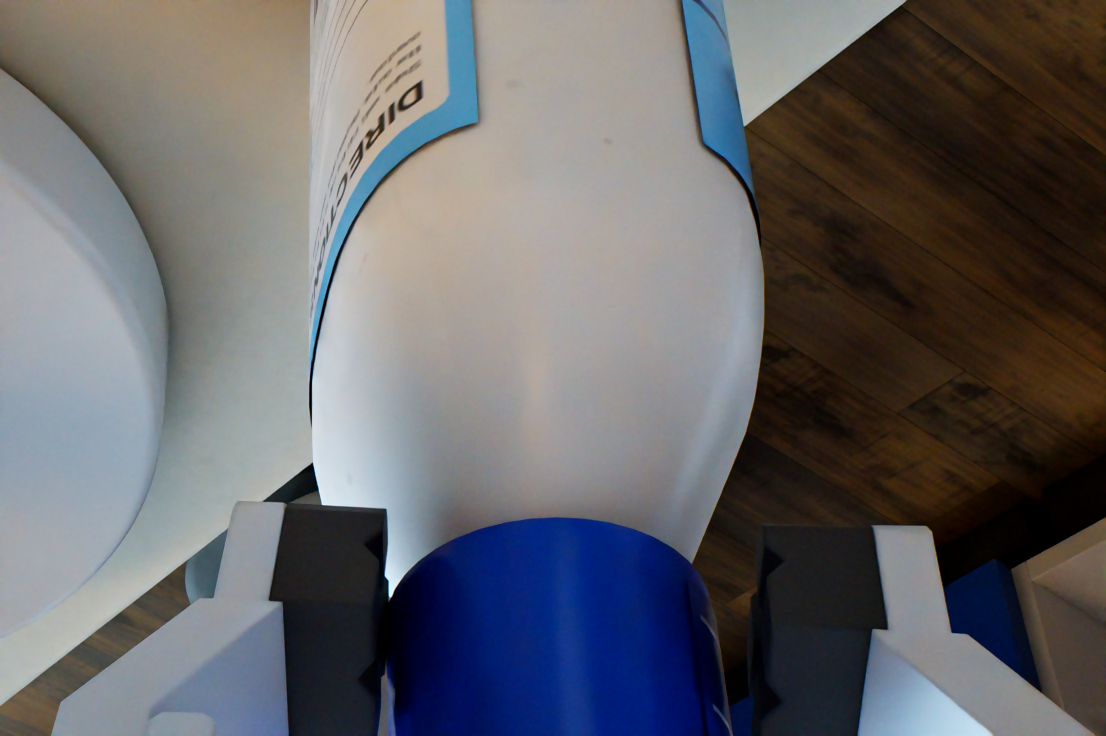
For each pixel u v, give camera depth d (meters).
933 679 0.193
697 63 0.240
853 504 1.770
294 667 0.214
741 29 0.326
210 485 0.406
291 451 0.398
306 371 0.383
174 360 0.383
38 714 2.047
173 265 0.366
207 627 0.206
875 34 1.439
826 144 1.507
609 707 0.203
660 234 0.223
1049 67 1.452
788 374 1.668
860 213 1.549
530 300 0.222
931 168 1.517
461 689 0.209
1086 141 1.494
